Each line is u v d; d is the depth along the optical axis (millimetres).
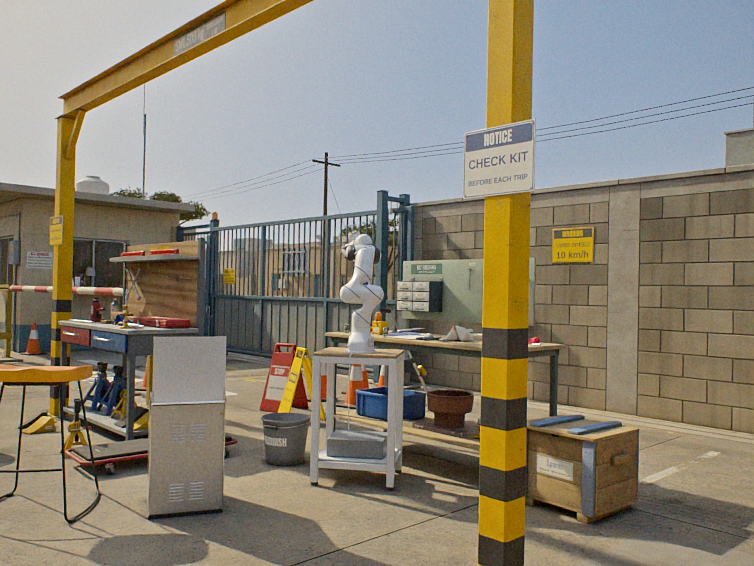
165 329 4589
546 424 3402
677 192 5845
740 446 4909
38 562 2593
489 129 2311
